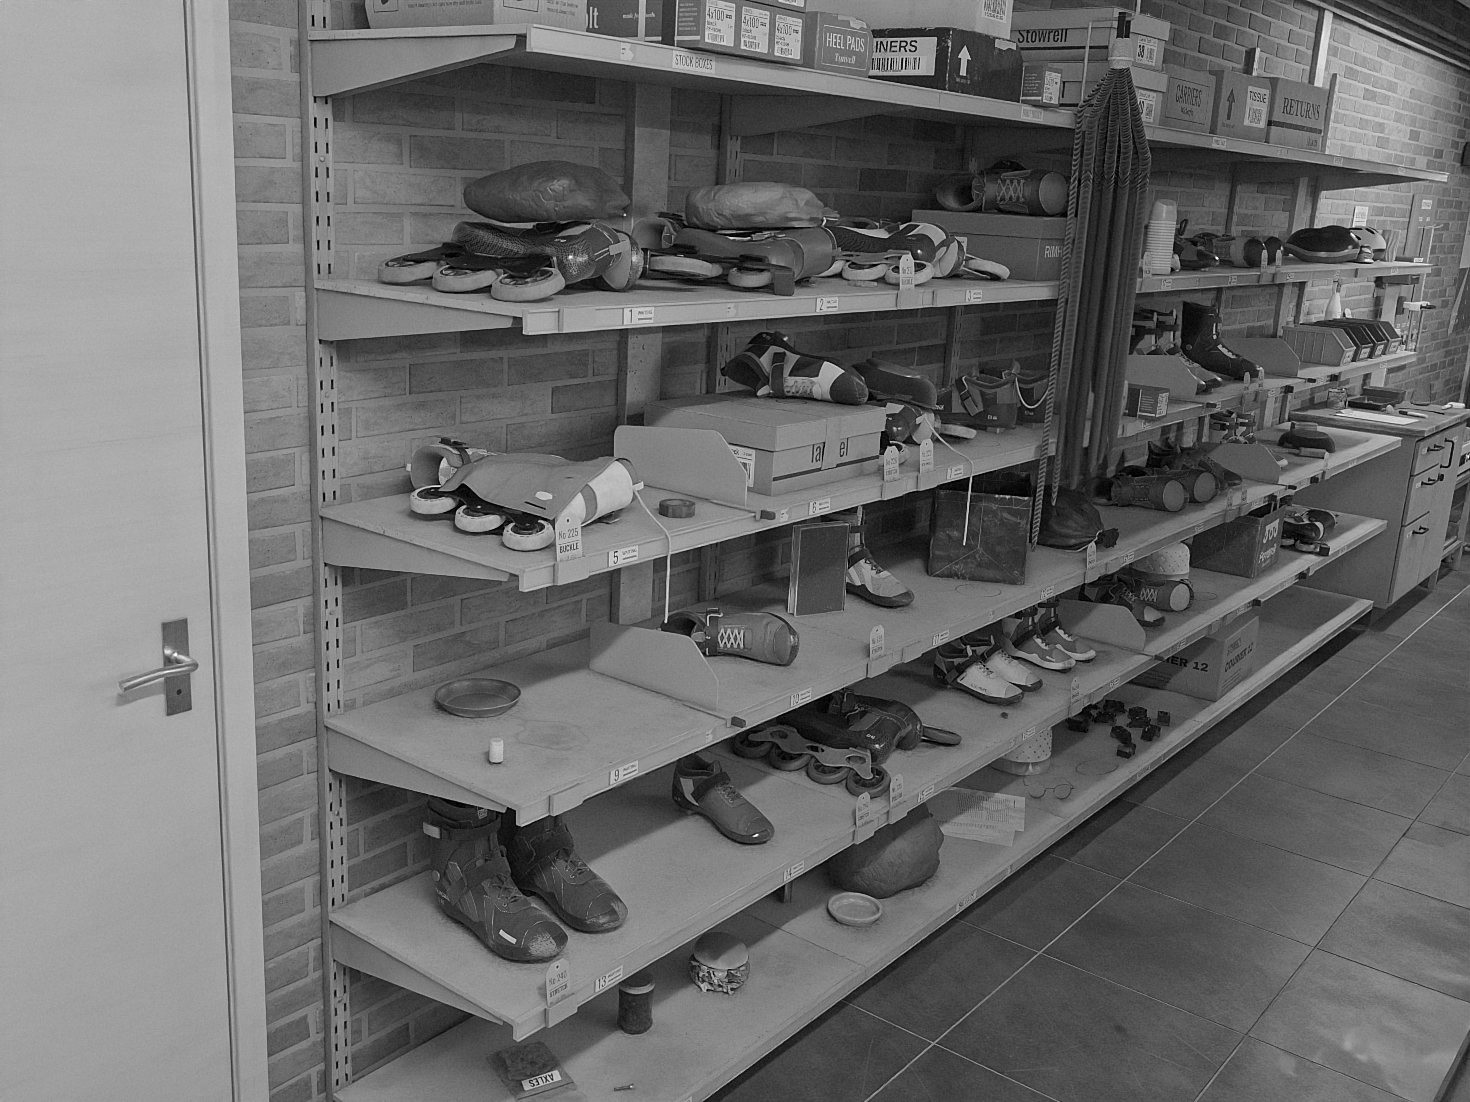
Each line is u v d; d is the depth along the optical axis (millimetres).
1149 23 3301
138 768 2110
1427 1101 2891
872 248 2869
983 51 2678
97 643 2019
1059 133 3461
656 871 2631
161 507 2055
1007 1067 2929
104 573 2006
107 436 1969
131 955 2164
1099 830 4055
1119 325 3060
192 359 2048
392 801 2525
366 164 2218
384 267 2128
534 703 2448
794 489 2548
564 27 1954
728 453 2394
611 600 2888
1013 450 3081
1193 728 4497
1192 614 4471
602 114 2597
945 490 3333
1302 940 3503
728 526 2317
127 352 1968
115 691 2056
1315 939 3511
